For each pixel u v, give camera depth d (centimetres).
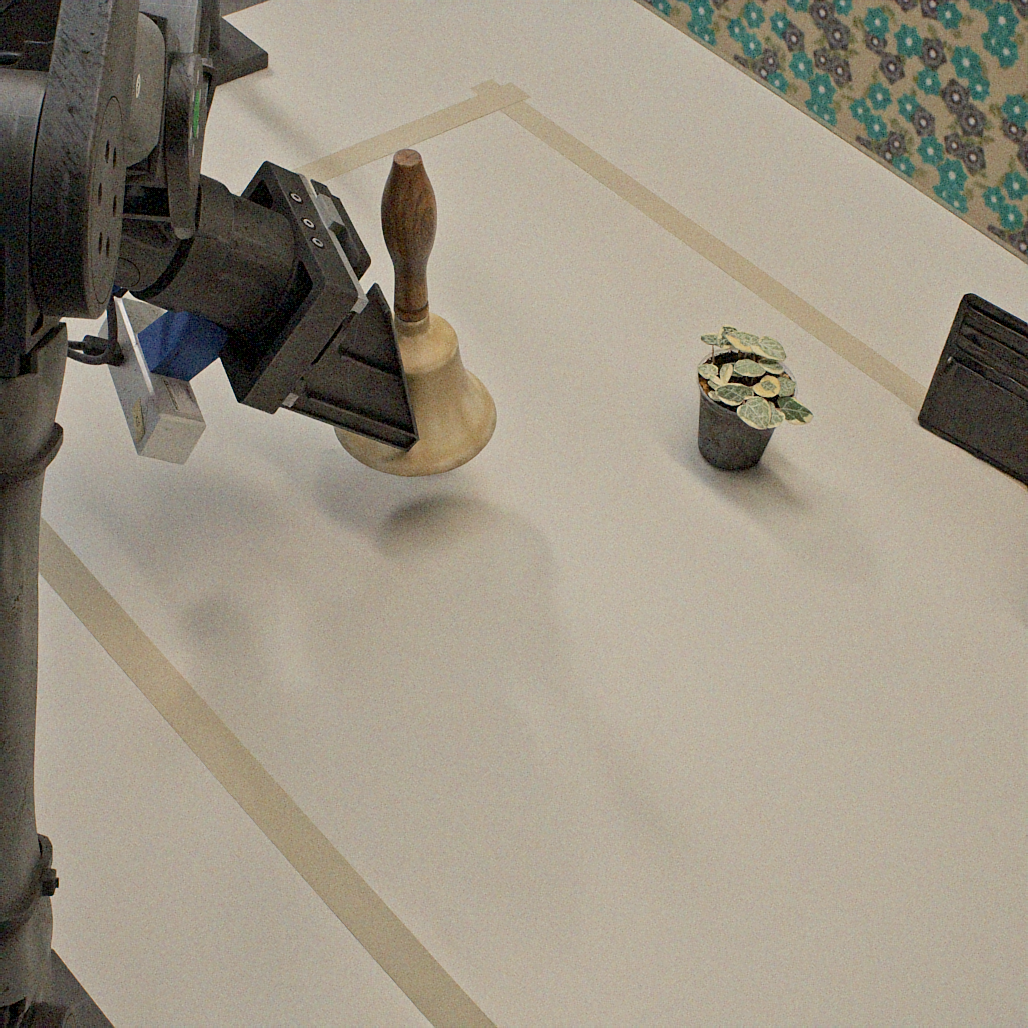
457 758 85.3
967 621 94.8
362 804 83.0
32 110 45.5
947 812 86.2
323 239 83.1
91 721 84.5
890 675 91.7
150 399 82.8
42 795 81.4
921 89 117.4
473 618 91.3
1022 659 93.4
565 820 83.6
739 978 78.8
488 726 86.8
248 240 80.6
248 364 84.6
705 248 114.1
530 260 111.4
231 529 93.6
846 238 116.5
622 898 81.0
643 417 102.8
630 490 98.7
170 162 71.4
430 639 90.1
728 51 128.9
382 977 77.0
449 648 89.8
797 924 81.0
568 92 124.4
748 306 110.6
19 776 51.1
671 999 77.8
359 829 82.0
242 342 85.2
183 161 71.4
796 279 113.0
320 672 87.9
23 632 50.1
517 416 101.7
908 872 83.6
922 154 119.7
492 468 98.7
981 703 91.0
